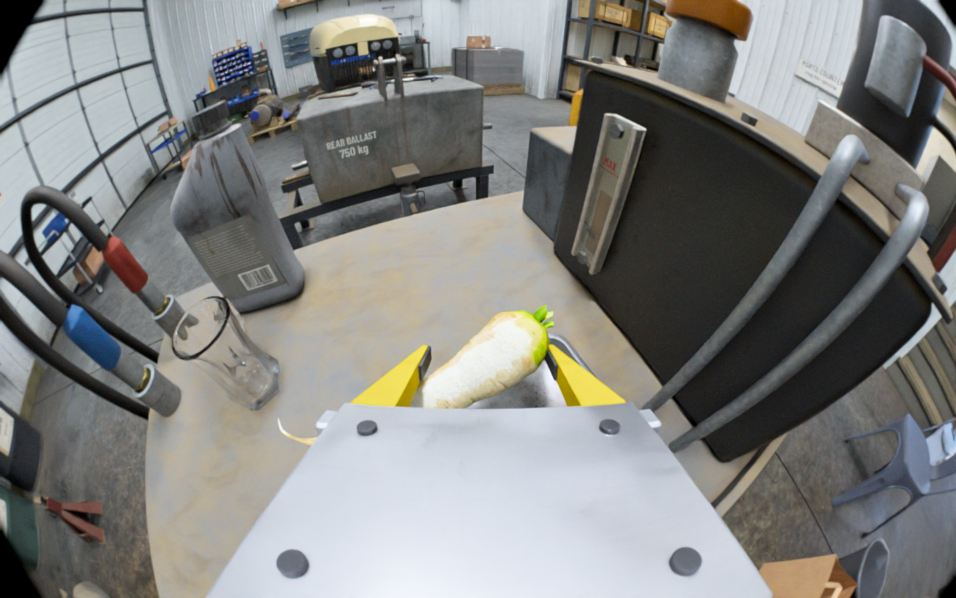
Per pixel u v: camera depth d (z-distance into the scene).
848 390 0.104
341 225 1.853
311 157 1.170
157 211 2.248
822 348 0.101
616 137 0.215
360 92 1.284
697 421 0.239
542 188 0.397
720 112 0.138
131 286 0.205
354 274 0.369
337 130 1.142
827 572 0.306
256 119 3.123
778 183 0.125
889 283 0.071
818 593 0.272
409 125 1.280
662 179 0.209
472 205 0.478
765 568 0.577
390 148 1.323
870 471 0.689
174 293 1.419
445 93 1.233
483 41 3.905
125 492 0.587
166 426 0.208
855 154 0.063
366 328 0.316
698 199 0.185
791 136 0.168
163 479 0.170
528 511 0.053
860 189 0.113
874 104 0.088
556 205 0.382
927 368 0.732
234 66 3.990
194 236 0.222
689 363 0.198
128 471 0.661
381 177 1.410
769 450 0.205
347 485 0.057
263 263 0.283
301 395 0.259
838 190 0.076
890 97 0.060
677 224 0.211
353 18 2.152
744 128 0.128
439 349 0.303
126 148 2.208
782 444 0.935
